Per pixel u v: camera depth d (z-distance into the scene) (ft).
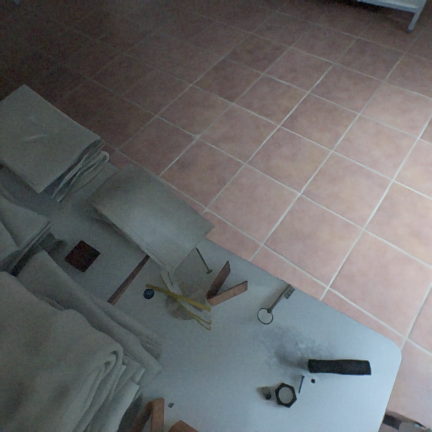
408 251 5.122
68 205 3.205
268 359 2.339
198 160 6.457
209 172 6.278
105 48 8.797
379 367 2.248
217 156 6.467
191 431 2.050
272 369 2.303
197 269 2.743
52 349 1.375
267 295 2.578
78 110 7.566
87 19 9.681
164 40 8.744
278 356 2.339
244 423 2.150
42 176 3.008
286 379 2.262
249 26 8.738
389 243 5.227
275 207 5.751
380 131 6.441
